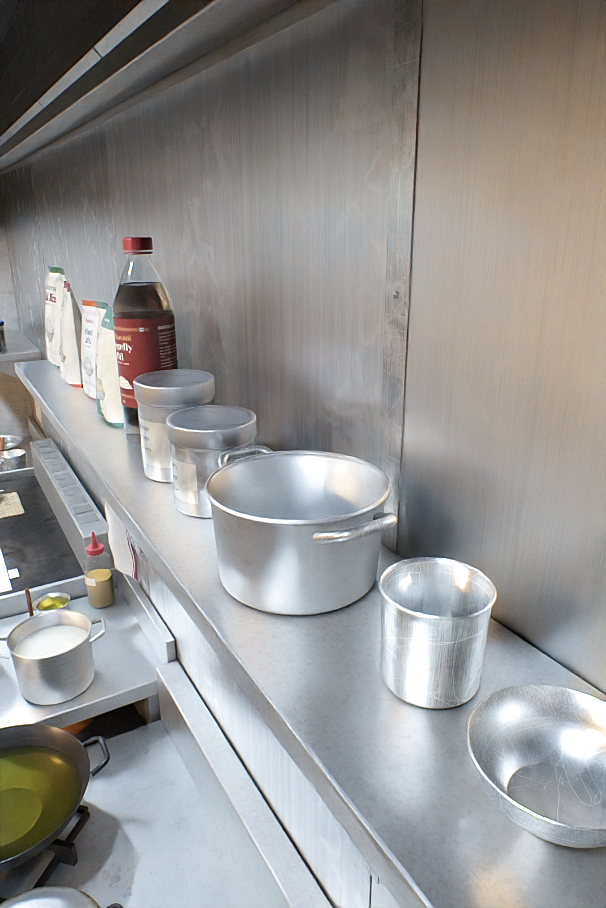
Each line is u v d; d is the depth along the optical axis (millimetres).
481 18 422
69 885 1084
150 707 1451
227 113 764
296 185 659
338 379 655
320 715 413
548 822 293
